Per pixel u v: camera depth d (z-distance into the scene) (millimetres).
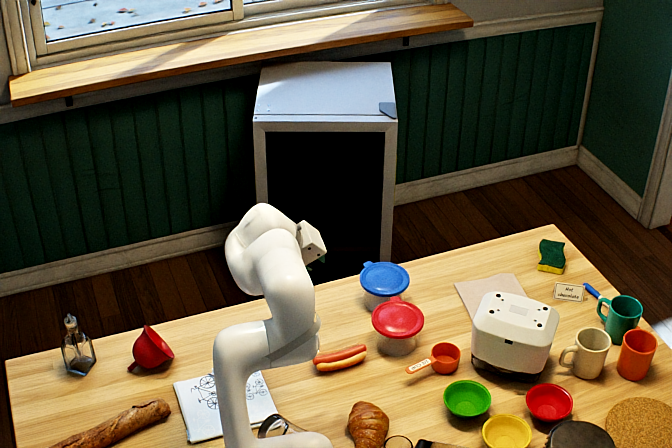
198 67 2974
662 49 3445
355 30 3194
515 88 3824
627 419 1774
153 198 3426
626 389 1859
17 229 3260
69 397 1830
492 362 1859
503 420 1755
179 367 1916
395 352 1963
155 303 3376
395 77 3547
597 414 1802
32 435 1737
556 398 1819
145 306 3361
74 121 3105
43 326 3252
